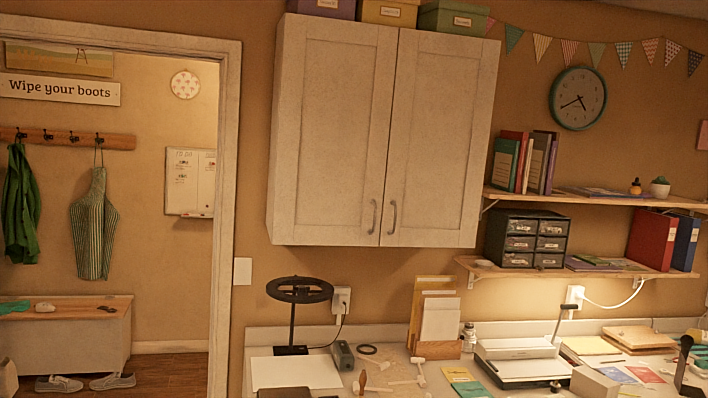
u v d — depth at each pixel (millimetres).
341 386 1835
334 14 1655
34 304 3347
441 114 1798
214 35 1860
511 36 2134
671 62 2351
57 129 3346
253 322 2100
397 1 1690
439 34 1734
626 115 2346
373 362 2011
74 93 3315
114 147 3431
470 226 1900
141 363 3613
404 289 2239
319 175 1734
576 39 2213
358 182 1772
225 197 1966
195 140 3567
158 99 3460
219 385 2102
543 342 2146
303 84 1664
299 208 1738
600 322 2487
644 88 2342
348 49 1678
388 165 1778
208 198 3655
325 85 1682
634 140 2382
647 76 2334
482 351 2060
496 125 2198
